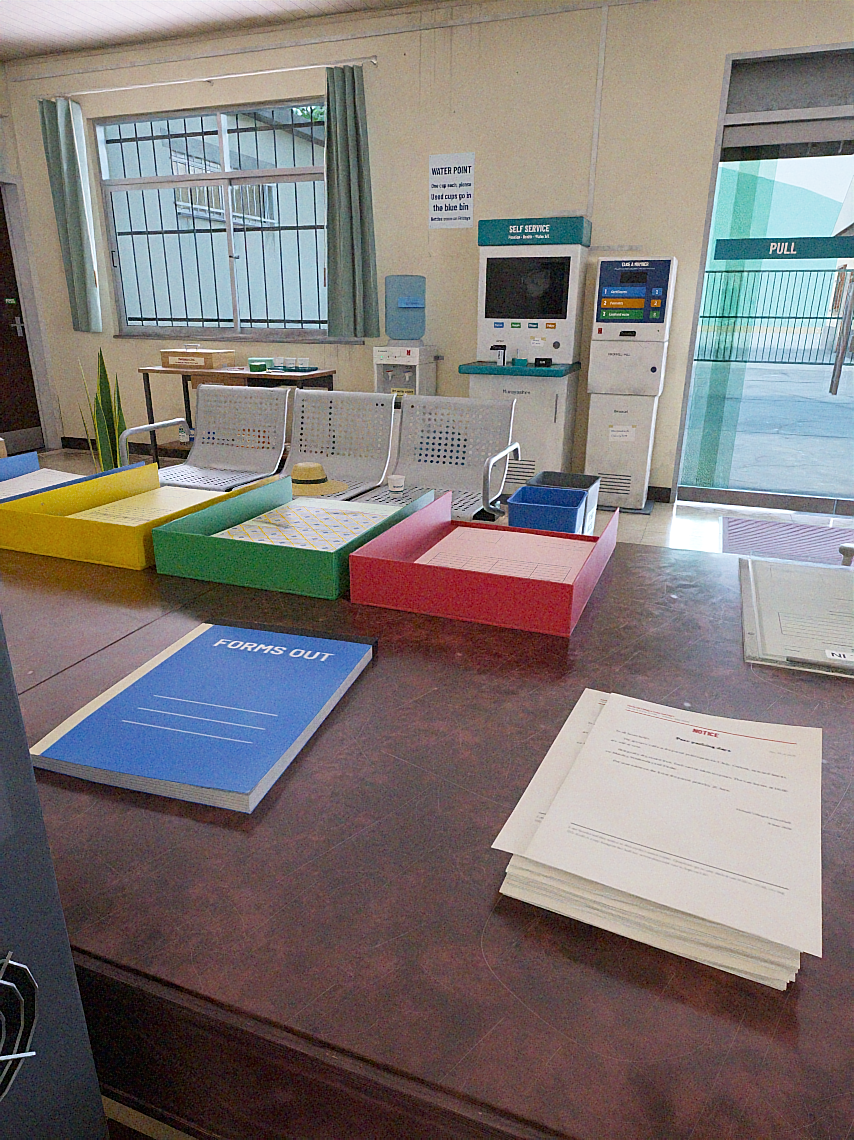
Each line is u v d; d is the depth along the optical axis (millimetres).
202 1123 391
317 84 4711
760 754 506
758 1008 355
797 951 359
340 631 764
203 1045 367
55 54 5252
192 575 907
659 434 4652
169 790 502
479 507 2901
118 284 5791
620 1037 341
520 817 450
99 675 670
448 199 4649
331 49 4614
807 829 433
